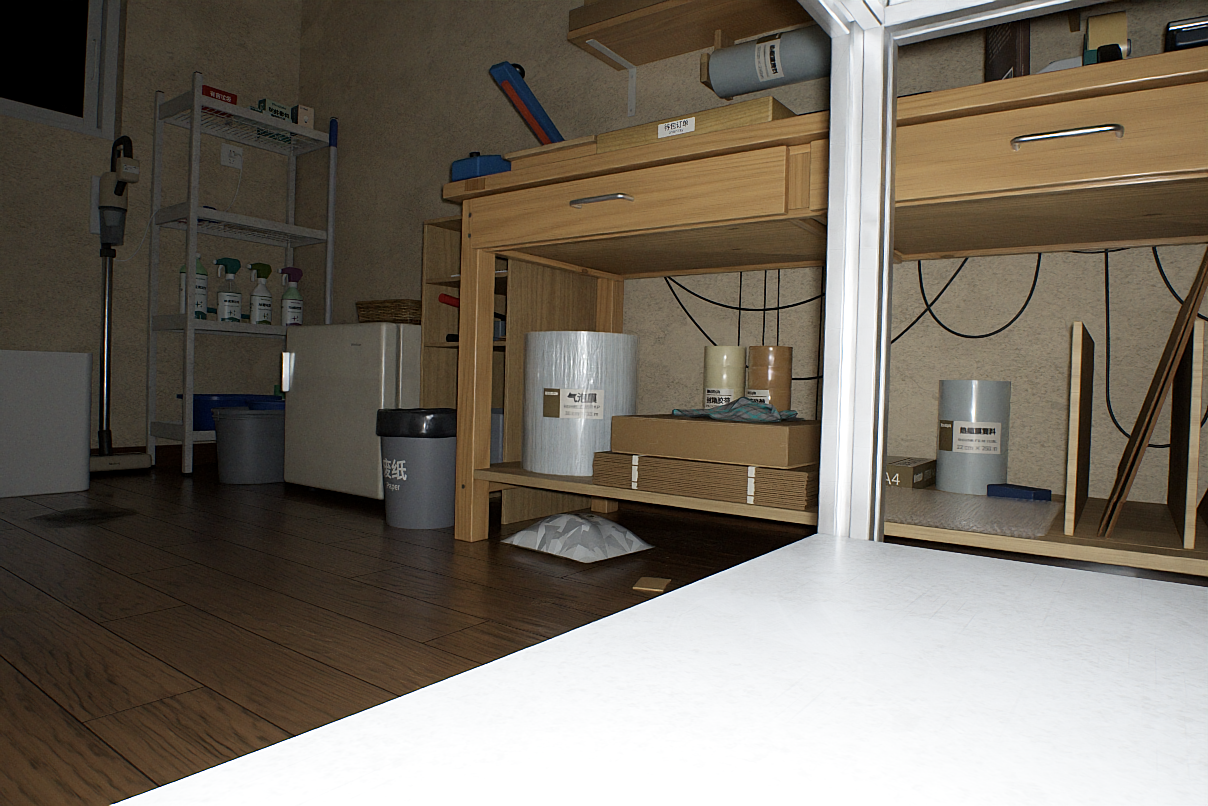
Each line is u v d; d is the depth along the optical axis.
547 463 1.558
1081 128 0.910
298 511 1.910
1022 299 1.525
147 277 2.633
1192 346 0.942
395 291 2.702
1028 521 1.127
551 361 1.552
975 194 1.027
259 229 2.755
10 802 0.576
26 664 0.854
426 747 0.242
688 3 1.721
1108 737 0.257
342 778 0.221
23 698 0.765
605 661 0.324
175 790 0.209
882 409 0.620
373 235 2.778
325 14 2.973
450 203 2.532
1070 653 0.342
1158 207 1.095
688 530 1.817
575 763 0.235
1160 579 1.373
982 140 1.010
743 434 1.260
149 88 2.606
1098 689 0.300
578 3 2.209
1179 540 0.994
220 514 1.831
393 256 2.709
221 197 2.841
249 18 2.894
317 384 2.122
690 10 1.754
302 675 0.866
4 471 1.932
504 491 1.825
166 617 1.049
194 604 1.114
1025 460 1.522
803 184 1.185
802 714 0.275
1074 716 0.274
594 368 1.538
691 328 1.986
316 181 2.998
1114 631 0.375
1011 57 1.035
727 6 1.729
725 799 0.216
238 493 2.159
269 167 2.996
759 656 0.334
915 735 0.258
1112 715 0.275
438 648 0.972
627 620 0.381
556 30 2.259
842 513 0.622
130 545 1.470
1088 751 0.246
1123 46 1.024
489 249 1.592
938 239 1.403
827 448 0.620
